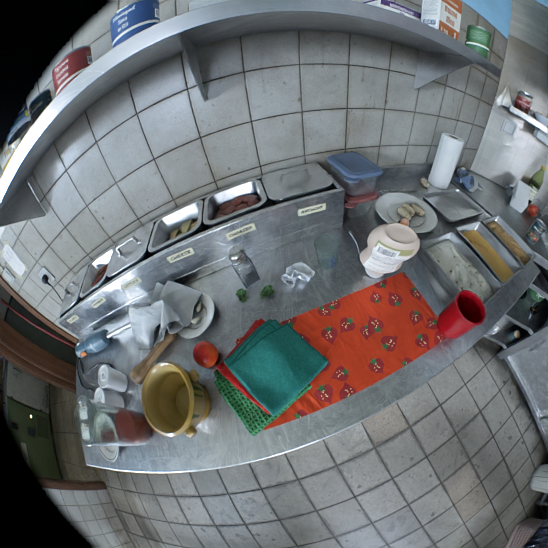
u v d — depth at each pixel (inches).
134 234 16.19
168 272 16.46
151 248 14.85
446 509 23.75
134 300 15.97
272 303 17.91
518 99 16.87
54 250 8.98
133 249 14.77
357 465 33.99
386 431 38.59
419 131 25.59
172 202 18.73
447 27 6.39
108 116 6.51
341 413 12.92
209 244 16.95
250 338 15.07
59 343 23.63
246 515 23.74
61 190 6.51
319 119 19.58
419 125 24.61
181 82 9.27
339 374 14.55
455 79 18.02
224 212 18.99
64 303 10.20
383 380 14.30
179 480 25.60
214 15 2.79
